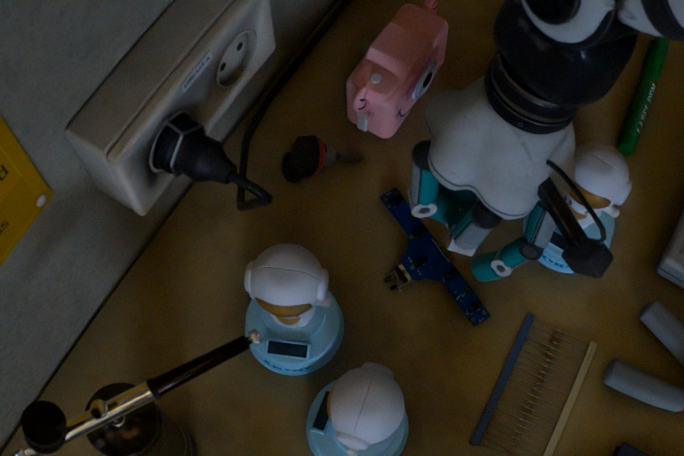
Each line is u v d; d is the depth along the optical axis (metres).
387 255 0.681
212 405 0.637
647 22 0.392
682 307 0.657
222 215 0.697
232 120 0.724
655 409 0.626
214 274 0.678
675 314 0.655
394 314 0.662
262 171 0.712
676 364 0.639
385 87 0.668
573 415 0.627
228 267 0.680
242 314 0.665
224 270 0.679
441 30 0.696
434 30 0.695
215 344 0.656
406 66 0.670
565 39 0.434
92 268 0.631
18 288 0.547
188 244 0.688
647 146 0.714
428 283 0.671
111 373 0.648
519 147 0.510
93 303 0.660
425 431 0.626
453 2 0.775
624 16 0.400
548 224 0.573
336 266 0.678
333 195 0.702
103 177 0.535
